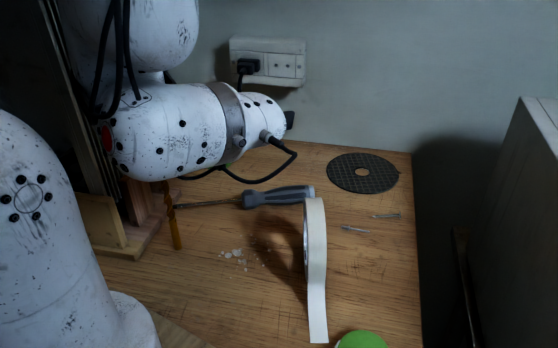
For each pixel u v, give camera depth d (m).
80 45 0.317
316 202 0.445
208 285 0.471
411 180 0.634
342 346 0.394
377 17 0.594
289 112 0.415
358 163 0.671
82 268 0.244
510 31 0.564
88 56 0.325
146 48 0.266
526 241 0.458
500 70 0.597
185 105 0.317
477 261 0.623
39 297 0.221
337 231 0.542
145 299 0.456
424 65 0.618
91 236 0.503
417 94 0.646
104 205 0.464
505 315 0.491
